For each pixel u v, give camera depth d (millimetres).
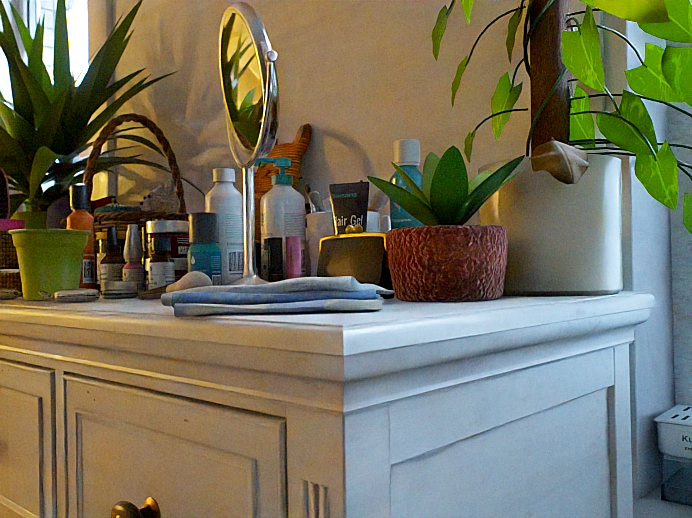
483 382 522
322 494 414
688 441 780
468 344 465
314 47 1225
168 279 826
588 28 659
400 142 892
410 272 593
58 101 1298
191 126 1502
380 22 1115
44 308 655
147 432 555
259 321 426
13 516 769
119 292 822
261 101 684
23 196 1485
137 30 1666
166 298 494
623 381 730
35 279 788
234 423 479
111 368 593
